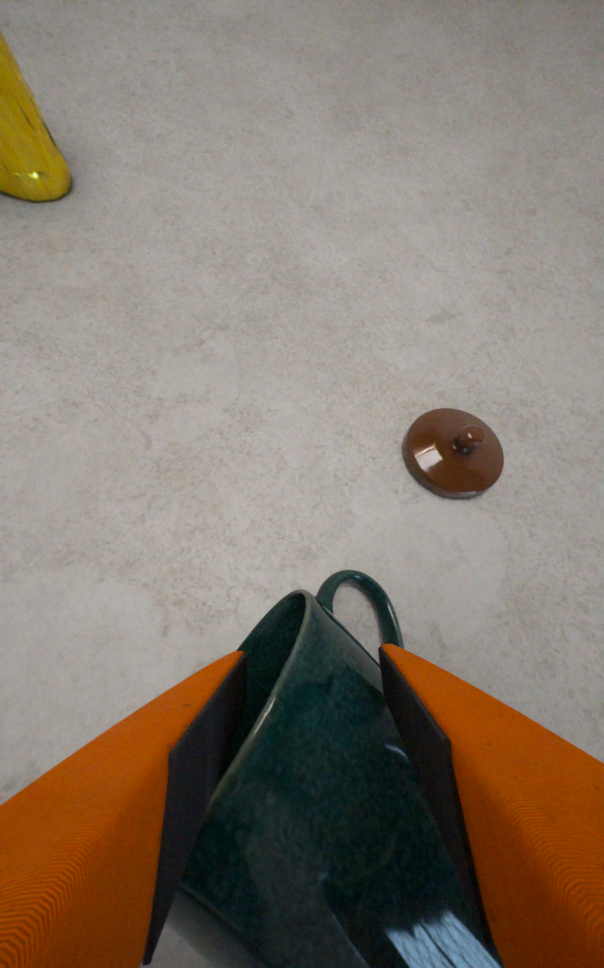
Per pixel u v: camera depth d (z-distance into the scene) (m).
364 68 0.379
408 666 0.088
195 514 0.187
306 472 0.205
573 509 0.217
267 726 0.083
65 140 0.285
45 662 0.156
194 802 0.066
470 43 0.411
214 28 0.364
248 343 0.239
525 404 0.246
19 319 0.222
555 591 0.195
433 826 0.095
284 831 0.080
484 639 0.181
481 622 0.184
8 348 0.213
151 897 0.054
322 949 0.081
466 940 0.091
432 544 0.197
